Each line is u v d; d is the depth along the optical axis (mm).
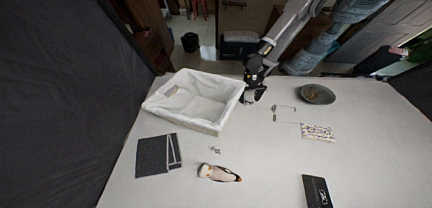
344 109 610
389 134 540
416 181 436
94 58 350
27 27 228
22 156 224
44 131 253
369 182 428
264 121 552
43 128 252
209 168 384
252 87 480
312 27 1576
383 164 465
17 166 219
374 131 545
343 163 461
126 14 1284
